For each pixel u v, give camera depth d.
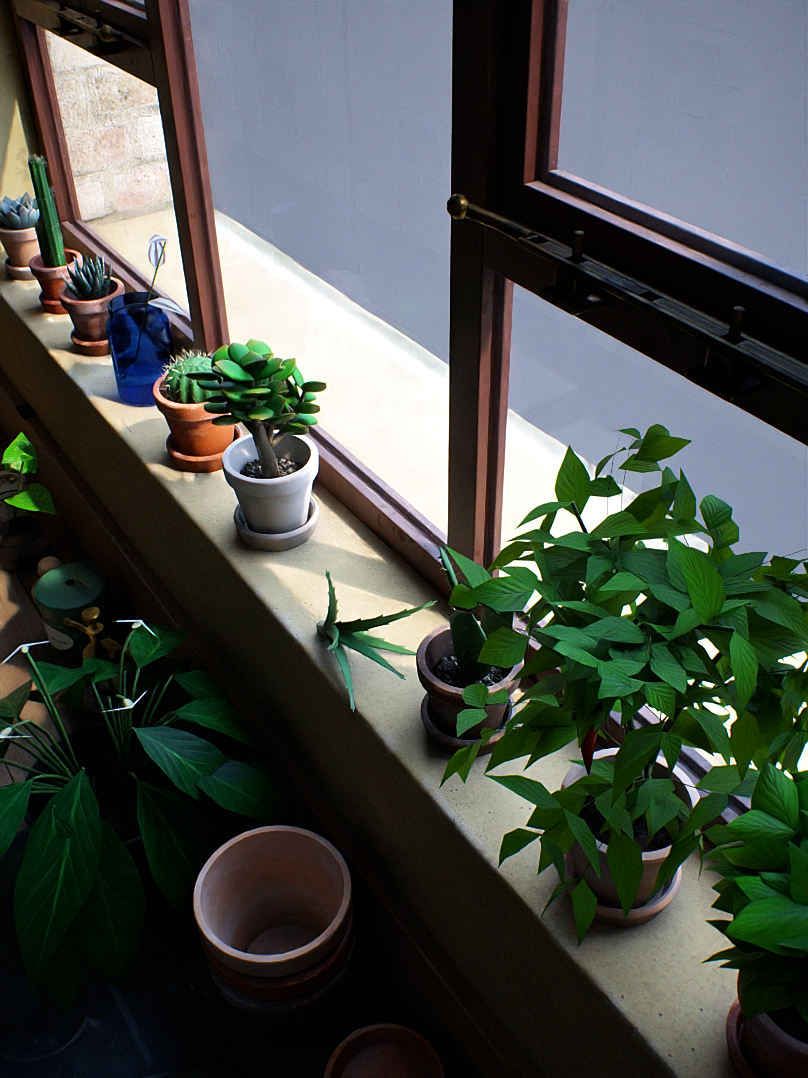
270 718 1.063
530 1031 0.774
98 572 1.317
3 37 1.428
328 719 0.907
